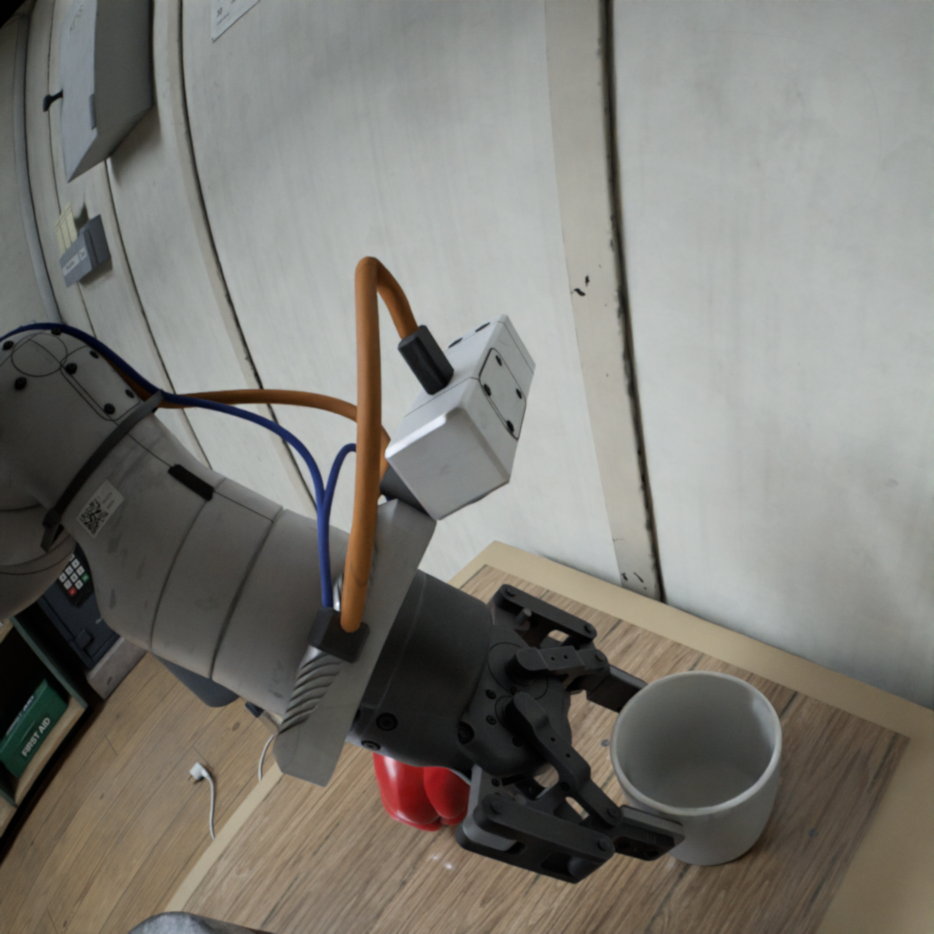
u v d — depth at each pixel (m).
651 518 0.471
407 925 0.328
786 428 0.362
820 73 0.199
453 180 0.297
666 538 0.481
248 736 1.217
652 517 0.470
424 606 0.213
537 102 0.242
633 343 0.356
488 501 0.547
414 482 0.141
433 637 0.212
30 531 0.107
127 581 0.134
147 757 1.149
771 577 0.463
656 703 0.342
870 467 0.358
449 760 0.231
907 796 0.400
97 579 0.127
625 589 0.496
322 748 0.158
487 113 0.253
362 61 0.224
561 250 0.320
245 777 1.155
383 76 0.235
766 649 0.465
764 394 0.350
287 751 0.152
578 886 0.353
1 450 0.078
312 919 0.321
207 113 0.259
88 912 0.885
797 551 0.433
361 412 0.115
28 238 0.481
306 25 0.191
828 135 0.222
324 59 0.221
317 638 0.147
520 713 0.248
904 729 0.430
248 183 0.330
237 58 0.207
